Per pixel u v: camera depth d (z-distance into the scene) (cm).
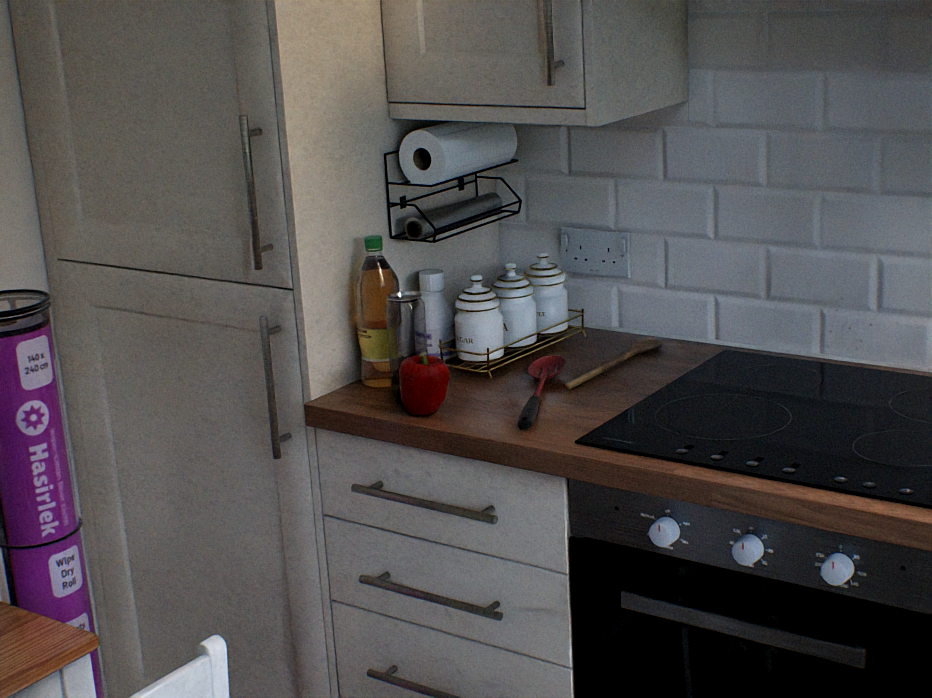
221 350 254.4
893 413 220.5
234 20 231.1
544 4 222.7
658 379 244.4
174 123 246.0
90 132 259.0
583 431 222.0
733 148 250.5
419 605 242.1
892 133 234.0
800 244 248.2
